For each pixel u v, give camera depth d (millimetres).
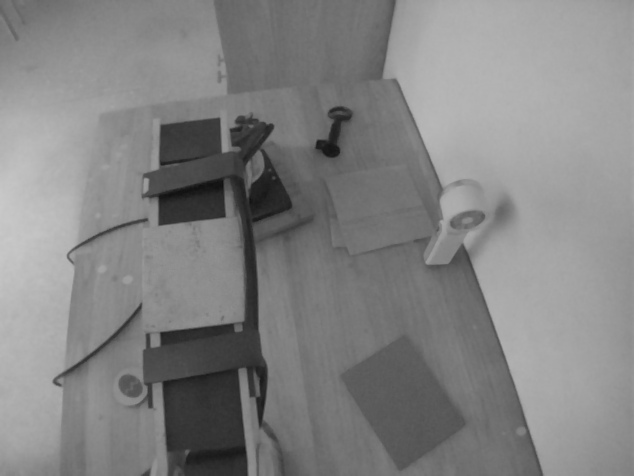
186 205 287
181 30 2519
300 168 794
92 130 2055
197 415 236
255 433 243
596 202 389
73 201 1823
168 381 243
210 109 874
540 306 512
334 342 625
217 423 235
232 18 834
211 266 268
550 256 479
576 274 434
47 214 1783
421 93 810
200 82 2249
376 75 1042
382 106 889
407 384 591
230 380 245
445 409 573
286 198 716
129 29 2536
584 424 437
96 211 735
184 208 286
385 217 737
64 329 1514
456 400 583
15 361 1436
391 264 694
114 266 679
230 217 281
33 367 1430
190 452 238
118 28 2546
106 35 2507
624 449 371
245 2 808
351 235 715
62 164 1936
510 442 552
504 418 569
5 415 1330
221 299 260
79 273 670
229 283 264
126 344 612
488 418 570
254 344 240
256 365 235
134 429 549
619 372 377
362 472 532
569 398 464
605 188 374
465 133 654
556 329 482
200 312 256
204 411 237
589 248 409
